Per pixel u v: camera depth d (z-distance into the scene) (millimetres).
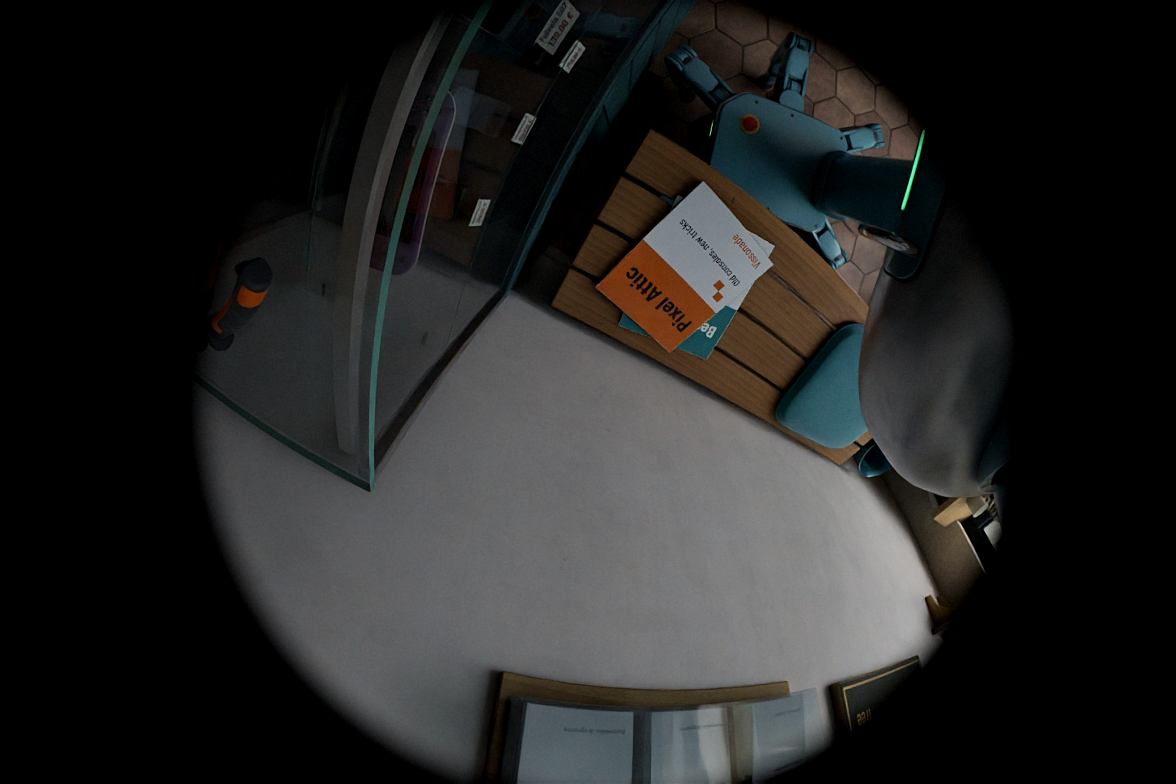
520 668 230
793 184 634
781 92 520
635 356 762
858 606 505
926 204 103
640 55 423
